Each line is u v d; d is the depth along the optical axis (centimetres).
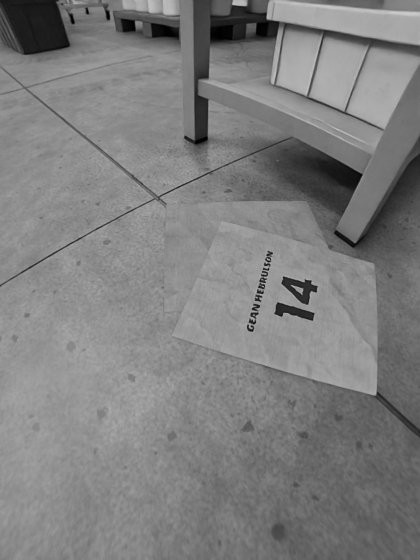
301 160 68.4
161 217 54.2
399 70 36.9
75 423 31.6
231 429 31.7
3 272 45.9
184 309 41.7
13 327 39.4
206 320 40.7
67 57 153.3
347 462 28.8
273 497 26.9
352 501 26.3
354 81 42.3
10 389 33.6
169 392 34.5
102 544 24.1
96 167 65.9
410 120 30.4
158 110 88.0
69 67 135.8
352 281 45.0
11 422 31.0
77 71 128.9
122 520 25.4
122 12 196.4
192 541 24.4
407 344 37.9
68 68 134.4
